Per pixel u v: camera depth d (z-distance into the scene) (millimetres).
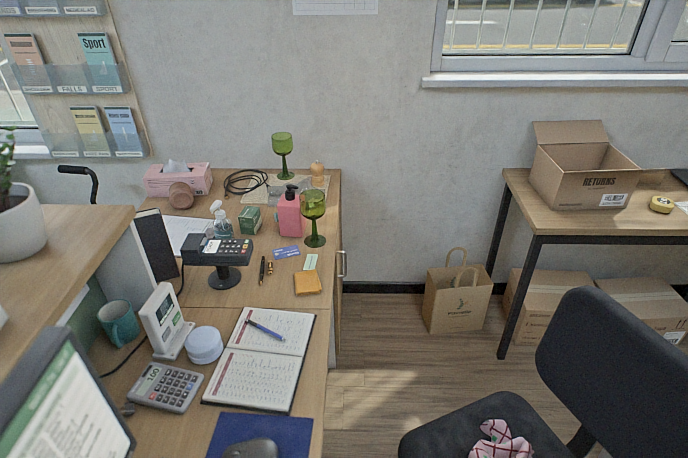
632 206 1590
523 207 1608
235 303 1231
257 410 961
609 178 1504
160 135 1806
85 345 1094
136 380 1010
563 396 1143
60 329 614
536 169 1675
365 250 2143
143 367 1060
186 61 1624
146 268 1113
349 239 2105
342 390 1835
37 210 857
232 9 1514
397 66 1614
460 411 1265
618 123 1721
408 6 1494
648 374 920
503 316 2159
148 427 936
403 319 2151
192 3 1506
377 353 1987
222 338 1130
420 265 2192
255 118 1750
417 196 1949
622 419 994
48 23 1545
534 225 1507
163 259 1269
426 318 2098
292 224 1446
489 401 1287
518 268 2186
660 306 1931
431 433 1206
